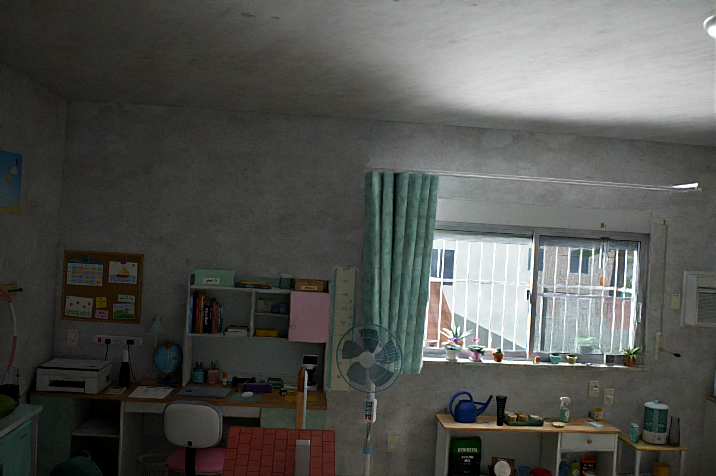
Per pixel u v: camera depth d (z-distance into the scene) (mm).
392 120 4757
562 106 3953
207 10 2590
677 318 4946
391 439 4758
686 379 4951
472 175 4822
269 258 4702
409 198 4401
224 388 4325
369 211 4420
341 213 4744
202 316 4473
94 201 4605
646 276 4965
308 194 4726
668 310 4941
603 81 3313
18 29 2947
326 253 4735
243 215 4689
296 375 4688
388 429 4765
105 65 3560
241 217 4687
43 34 3013
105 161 4612
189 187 4659
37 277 4246
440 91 3765
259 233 4697
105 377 4340
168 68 3565
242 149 4690
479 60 3085
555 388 4867
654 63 2937
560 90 3561
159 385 4366
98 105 4610
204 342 4637
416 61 3169
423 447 4785
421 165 4792
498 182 4838
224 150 4680
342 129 4747
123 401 4031
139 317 4610
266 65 3401
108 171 4614
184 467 3848
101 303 4592
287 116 4716
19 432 2993
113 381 4568
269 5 2500
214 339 4643
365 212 4446
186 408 3751
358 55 3123
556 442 4534
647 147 4932
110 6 2589
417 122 4778
